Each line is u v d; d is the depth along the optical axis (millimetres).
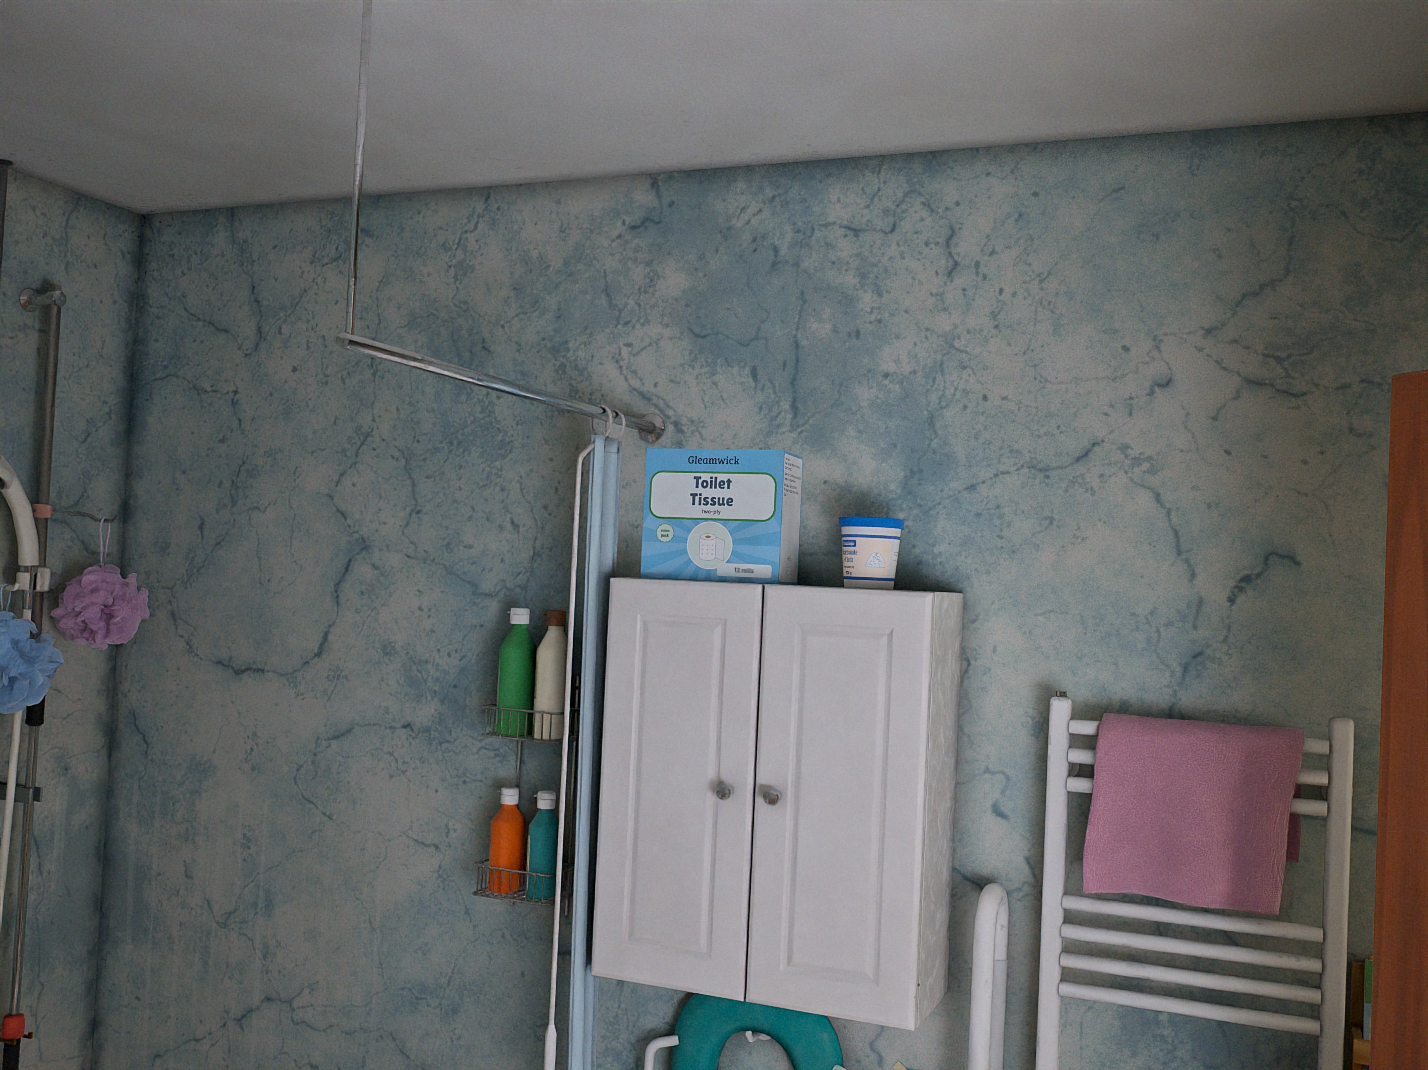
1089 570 1989
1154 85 1798
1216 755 1814
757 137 2082
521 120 2054
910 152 2120
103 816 2687
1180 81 1780
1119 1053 1943
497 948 2339
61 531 2574
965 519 2062
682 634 2015
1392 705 1366
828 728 1922
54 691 2570
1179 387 1952
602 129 2078
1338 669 1856
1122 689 1963
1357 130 1878
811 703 1933
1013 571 2031
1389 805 1363
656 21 1666
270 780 2541
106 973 2673
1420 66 1695
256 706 2561
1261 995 1797
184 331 2671
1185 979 1831
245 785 2563
